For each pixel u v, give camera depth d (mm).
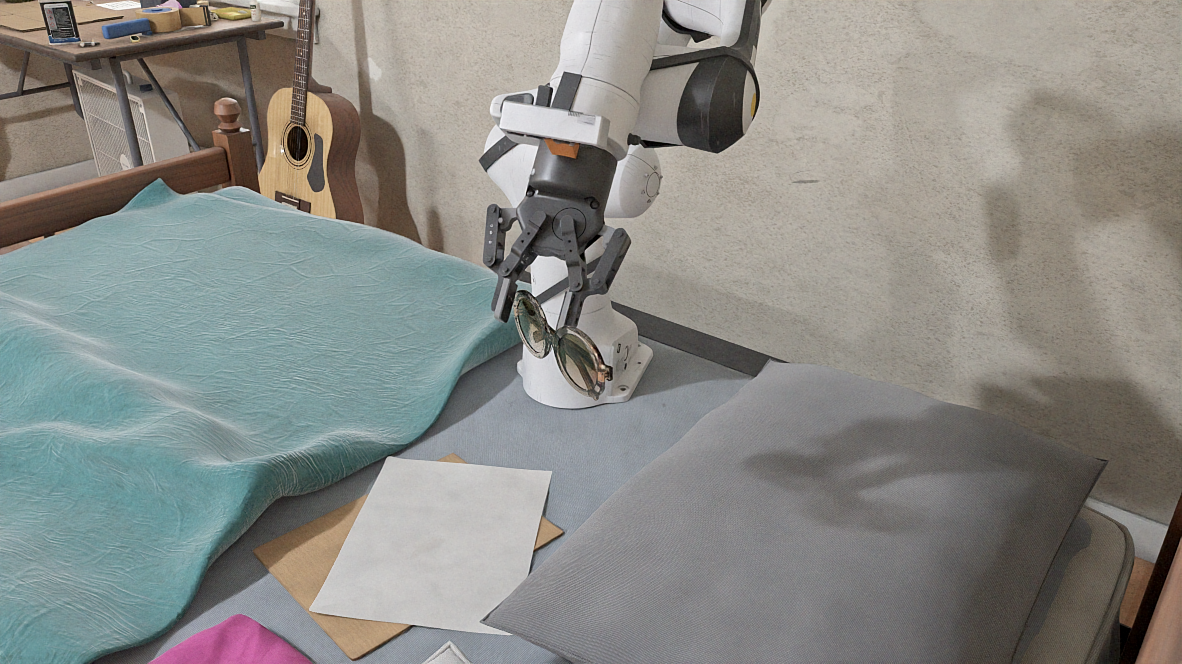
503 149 1235
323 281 1703
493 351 1435
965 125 1752
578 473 1211
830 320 2086
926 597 836
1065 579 1051
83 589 995
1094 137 1627
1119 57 1560
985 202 1781
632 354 1445
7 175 3476
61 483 1171
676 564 875
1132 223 1639
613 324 1356
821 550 875
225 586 1030
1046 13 1602
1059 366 1810
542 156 860
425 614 993
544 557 1074
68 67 3421
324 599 1008
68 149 3617
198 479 1088
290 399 1348
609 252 846
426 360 1446
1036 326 1808
